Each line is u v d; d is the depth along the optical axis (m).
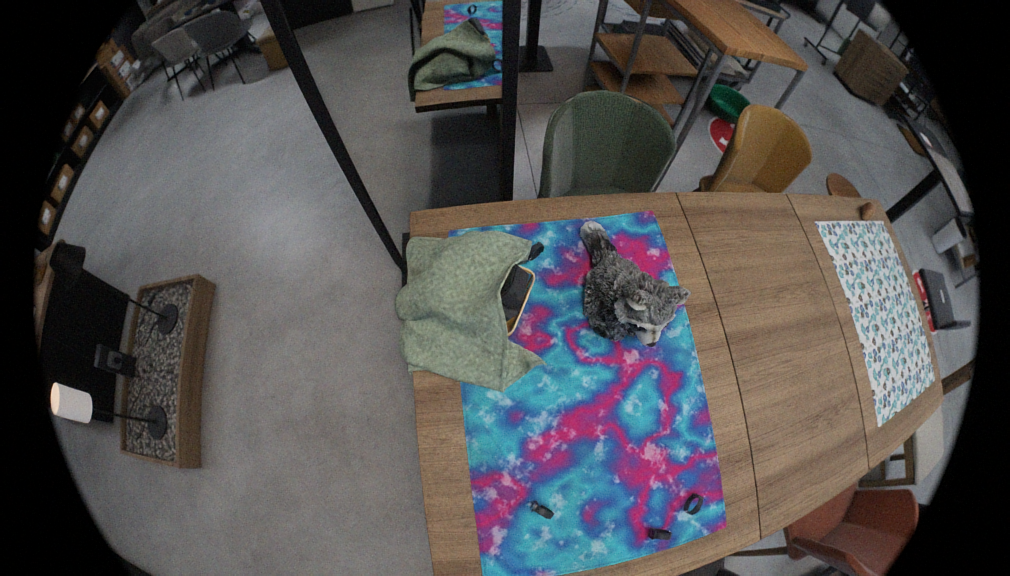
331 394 1.372
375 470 1.259
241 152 1.952
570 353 0.695
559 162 1.048
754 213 0.849
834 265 0.791
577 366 0.685
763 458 0.600
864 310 0.735
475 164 0.986
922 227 1.893
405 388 1.395
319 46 0.554
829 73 2.818
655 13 1.219
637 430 0.635
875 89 2.423
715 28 0.901
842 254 0.808
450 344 0.665
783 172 1.133
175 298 1.391
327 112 0.718
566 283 0.754
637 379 0.674
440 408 0.651
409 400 1.376
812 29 3.544
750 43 0.887
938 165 0.739
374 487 1.231
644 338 0.568
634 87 1.802
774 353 0.693
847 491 0.770
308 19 0.490
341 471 1.248
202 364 1.373
